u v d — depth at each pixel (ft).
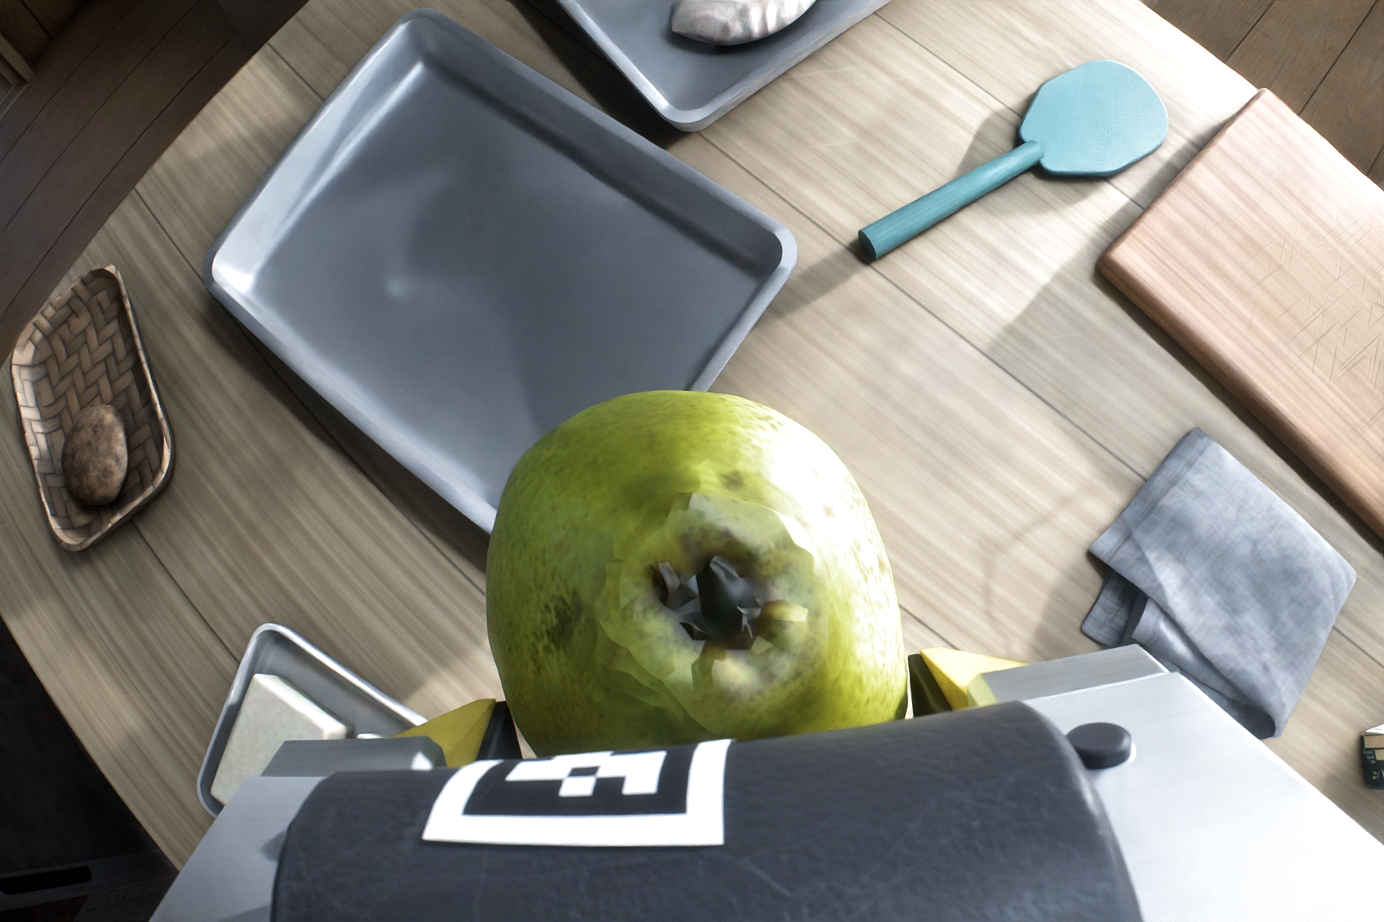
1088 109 1.947
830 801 0.180
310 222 1.634
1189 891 0.215
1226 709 1.647
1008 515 1.726
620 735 0.356
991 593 1.683
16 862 2.156
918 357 1.778
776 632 0.364
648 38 1.859
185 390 1.506
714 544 0.368
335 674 1.422
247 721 1.267
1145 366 1.848
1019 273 1.857
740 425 0.421
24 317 3.876
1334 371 1.842
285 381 1.555
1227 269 1.862
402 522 1.534
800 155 1.851
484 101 1.764
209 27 4.563
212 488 1.471
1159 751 0.283
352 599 1.479
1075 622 1.692
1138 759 0.280
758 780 0.186
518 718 0.403
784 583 0.377
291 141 1.560
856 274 1.802
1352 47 5.800
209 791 1.282
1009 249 1.867
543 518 0.387
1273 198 1.927
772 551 0.376
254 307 1.548
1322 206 1.944
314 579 1.473
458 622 1.508
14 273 3.918
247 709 1.273
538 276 1.689
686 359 1.695
